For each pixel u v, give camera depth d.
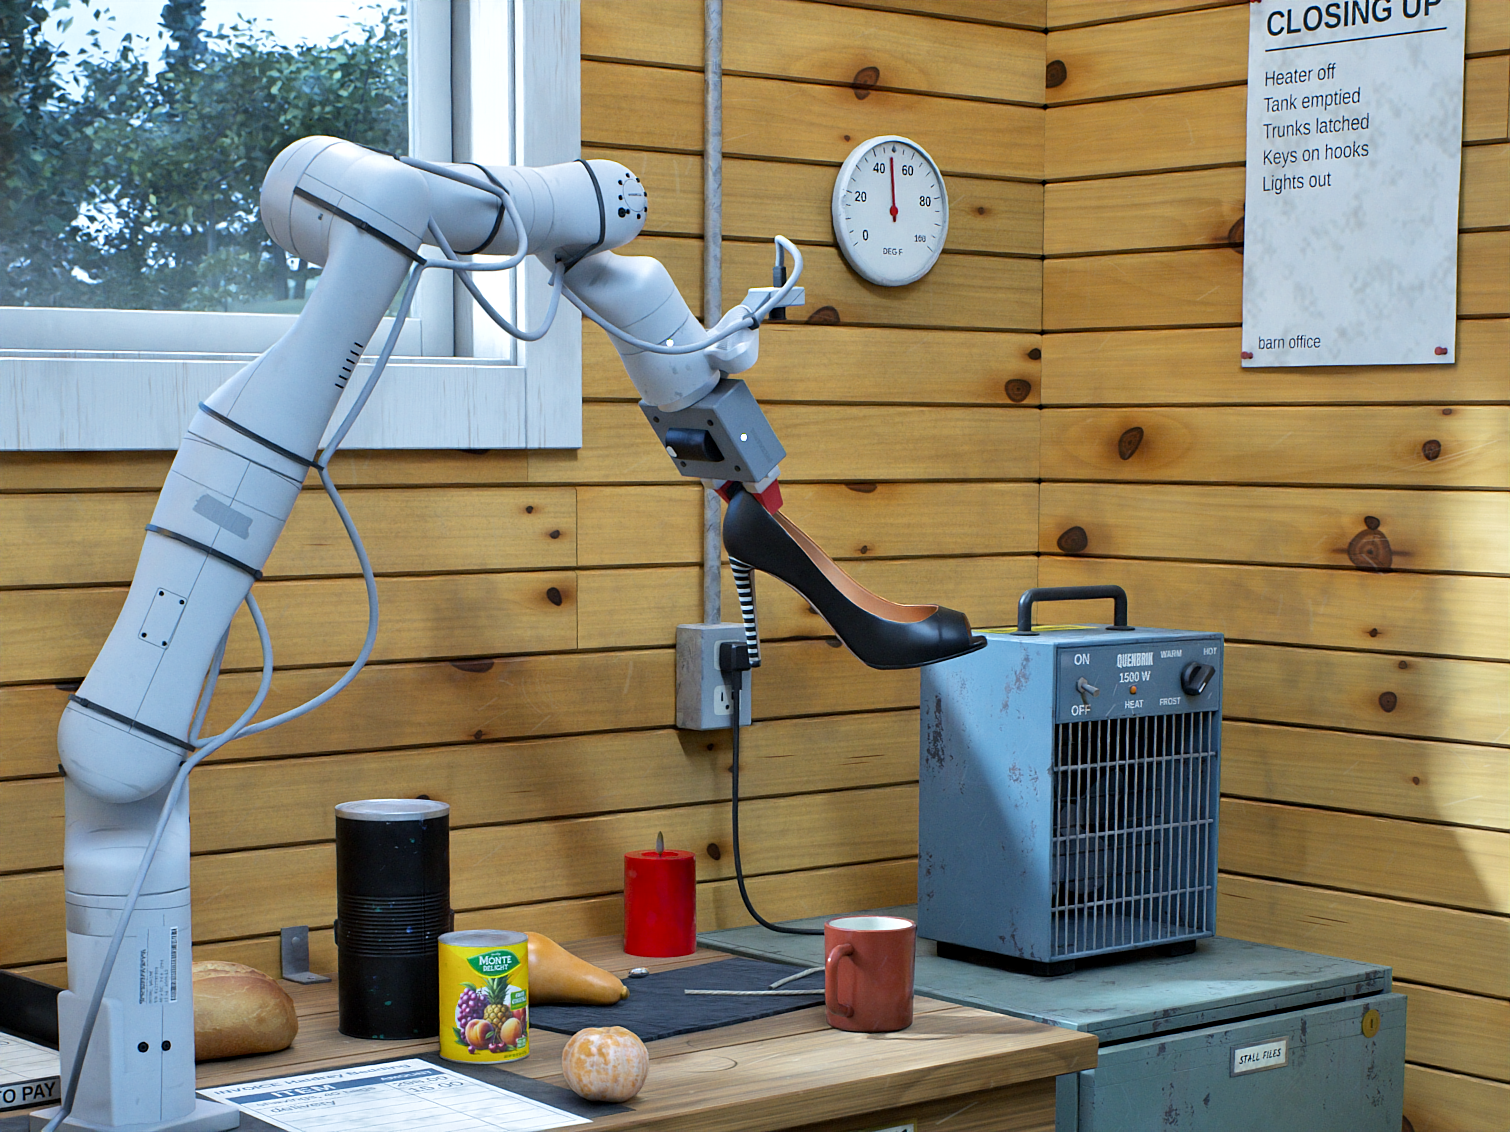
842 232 3.067
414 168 2.140
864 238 3.091
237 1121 2.154
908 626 2.454
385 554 2.777
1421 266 2.867
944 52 3.152
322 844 2.777
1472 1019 2.919
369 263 2.022
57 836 2.593
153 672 2.040
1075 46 3.213
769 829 3.131
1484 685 2.867
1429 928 2.951
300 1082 2.309
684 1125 2.214
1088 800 2.812
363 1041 2.471
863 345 3.130
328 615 2.745
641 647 2.993
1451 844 2.918
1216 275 3.087
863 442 3.148
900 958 2.502
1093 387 3.245
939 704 2.884
